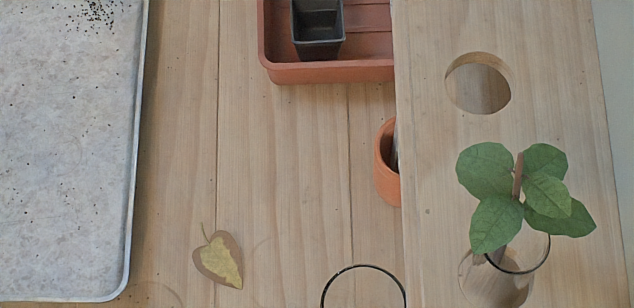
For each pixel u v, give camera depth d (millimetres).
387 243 962
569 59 580
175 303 944
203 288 949
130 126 1005
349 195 980
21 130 1007
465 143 563
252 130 1005
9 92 1022
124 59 1033
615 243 541
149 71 1030
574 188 552
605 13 566
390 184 927
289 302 943
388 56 1027
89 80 1025
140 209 977
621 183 543
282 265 956
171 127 1007
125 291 948
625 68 532
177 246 963
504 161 445
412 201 648
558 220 468
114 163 993
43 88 1023
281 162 993
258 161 993
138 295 947
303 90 1020
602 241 541
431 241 543
